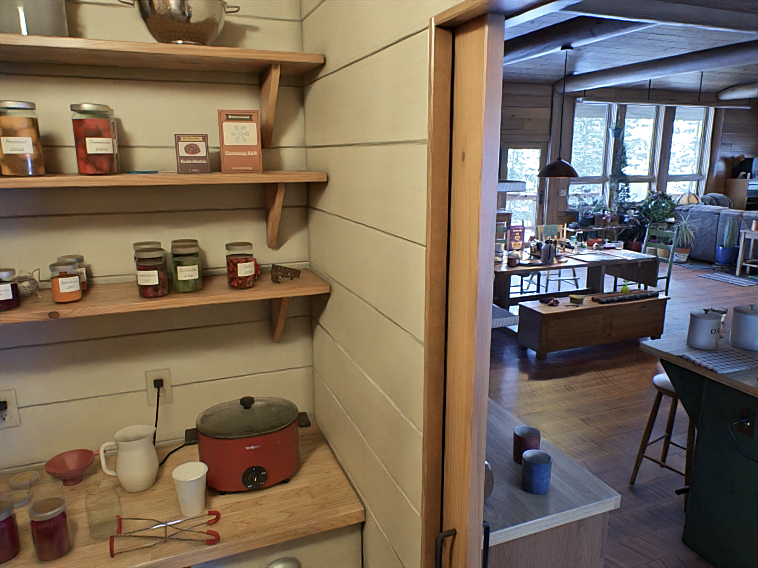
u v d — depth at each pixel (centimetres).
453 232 97.8
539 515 144.1
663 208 991.9
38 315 133.4
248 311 180.0
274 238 172.0
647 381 453.8
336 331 160.1
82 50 126.9
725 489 242.0
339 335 157.5
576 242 627.1
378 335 126.9
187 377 177.2
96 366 166.3
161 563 129.1
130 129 156.3
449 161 97.0
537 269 531.4
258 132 152.9
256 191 172.8
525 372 473.0
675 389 263.0
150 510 146.4
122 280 163.9
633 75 787.8
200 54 134.4
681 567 250.2
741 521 236.2
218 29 143.3
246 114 151.0
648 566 250.9
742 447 232.9
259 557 141.5
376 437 134.3
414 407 110.8
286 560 144.0
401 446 119.1
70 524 141.0
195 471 148.4
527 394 429.9
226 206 170.4
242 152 152.8
